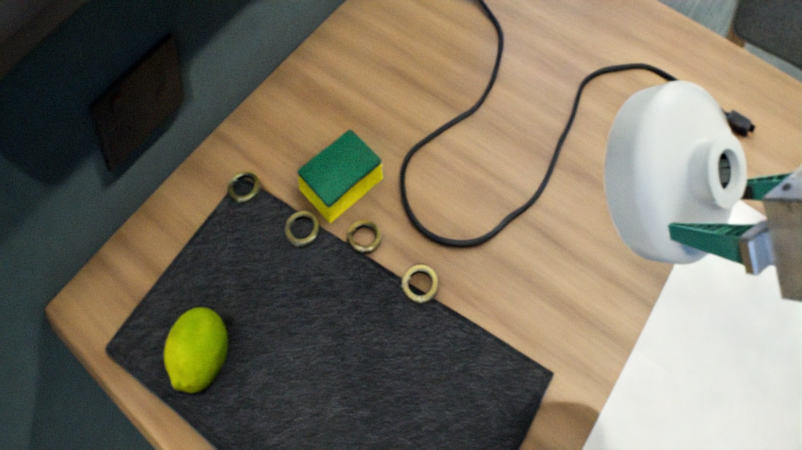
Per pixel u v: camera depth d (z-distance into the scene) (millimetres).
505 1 1087
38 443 883
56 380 876
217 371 744
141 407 753
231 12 919
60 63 736
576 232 861
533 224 869
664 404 741
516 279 829
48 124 749
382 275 830
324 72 1014
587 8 1077
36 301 812
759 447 710
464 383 758
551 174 904
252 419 741
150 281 838
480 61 1019
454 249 852
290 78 1009
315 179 879
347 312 806
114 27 779
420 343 784
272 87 1001
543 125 952
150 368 773
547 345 783
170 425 743
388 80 1002
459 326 793
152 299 819
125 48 801
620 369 765
